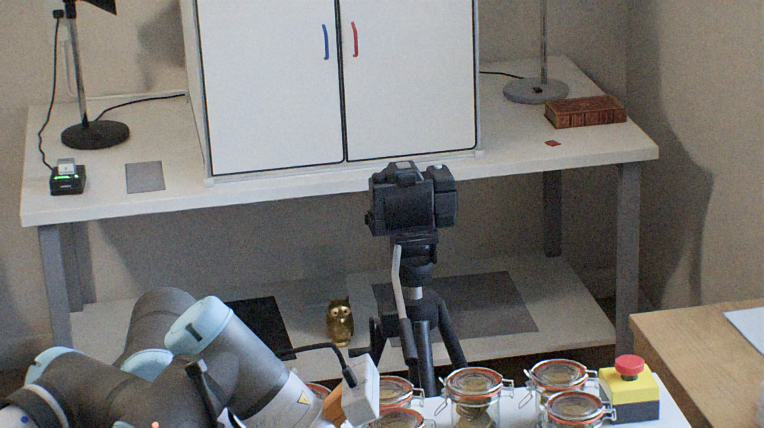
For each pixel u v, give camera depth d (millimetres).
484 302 3984
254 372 1361
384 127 3339
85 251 4079
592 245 4340
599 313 3906
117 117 3775
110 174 3422
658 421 2176
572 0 4060
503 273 4139
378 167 3385
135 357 1545
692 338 2560
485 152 3448
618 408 2161
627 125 3569
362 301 4027
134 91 3942
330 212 4162
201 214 4098
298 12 3211
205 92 3238
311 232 4173
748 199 3417
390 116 3332
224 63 3223
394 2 3239
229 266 4168
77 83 3575
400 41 3273
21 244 4040
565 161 3409
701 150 3669
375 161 3413
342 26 3239
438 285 4088
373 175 2547
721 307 2658
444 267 4197
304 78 3266
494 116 3665
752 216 3406
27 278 4078
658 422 2173
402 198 2549
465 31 3291
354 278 4157
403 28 3264
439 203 2567
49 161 3514
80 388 1366
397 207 2553
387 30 3259
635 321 2624
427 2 3252
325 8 3218
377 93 3307
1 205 3992
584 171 4250
